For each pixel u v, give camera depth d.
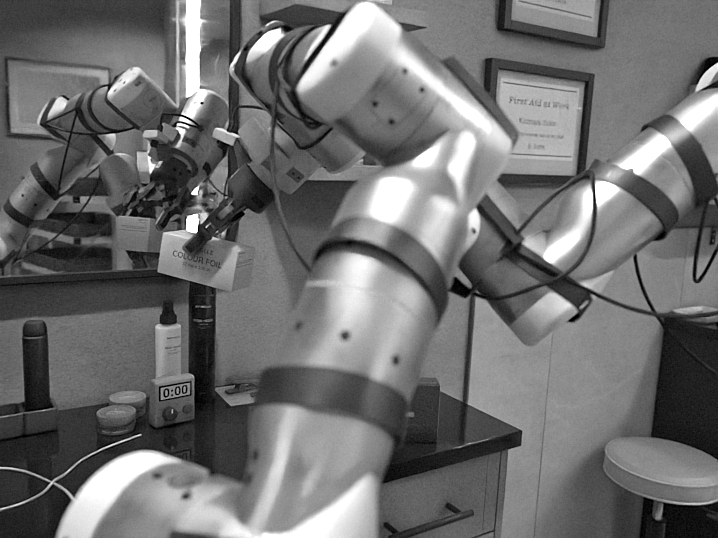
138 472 0.475
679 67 2.008
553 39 1.700
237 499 0.435
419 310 0.479
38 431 1.078
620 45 1.851
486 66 1.597
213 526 0.418
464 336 1.707
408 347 0.470
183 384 1.136
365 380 0.447
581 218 0.731
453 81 0.562
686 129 0.733
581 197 0.741
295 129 0.925
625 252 0.736
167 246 1.083
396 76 0.527
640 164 0.733
